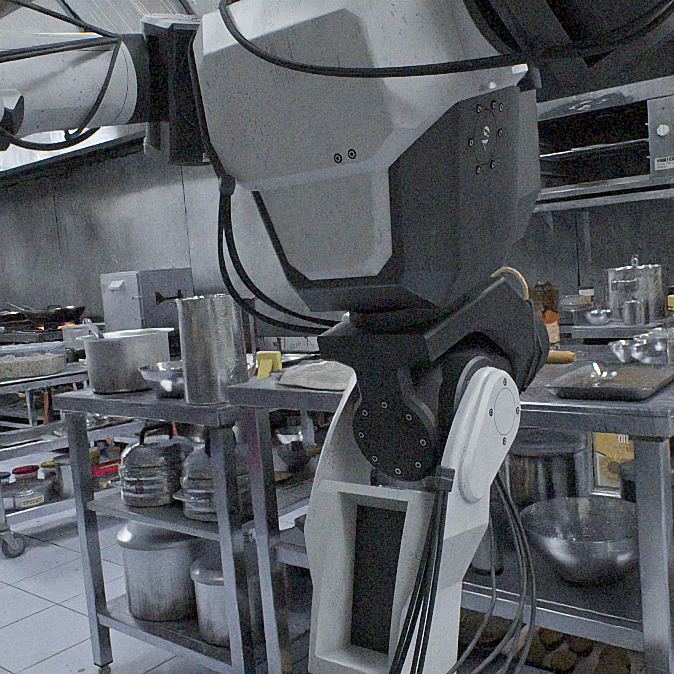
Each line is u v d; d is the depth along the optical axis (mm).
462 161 649
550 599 1300
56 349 4977
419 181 642
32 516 3223
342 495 775
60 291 6229
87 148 4684
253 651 1783
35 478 3428
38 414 5554
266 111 667
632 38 516
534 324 883
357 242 673
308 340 4589
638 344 1469
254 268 4799
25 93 690
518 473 1686
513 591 1342
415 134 615
